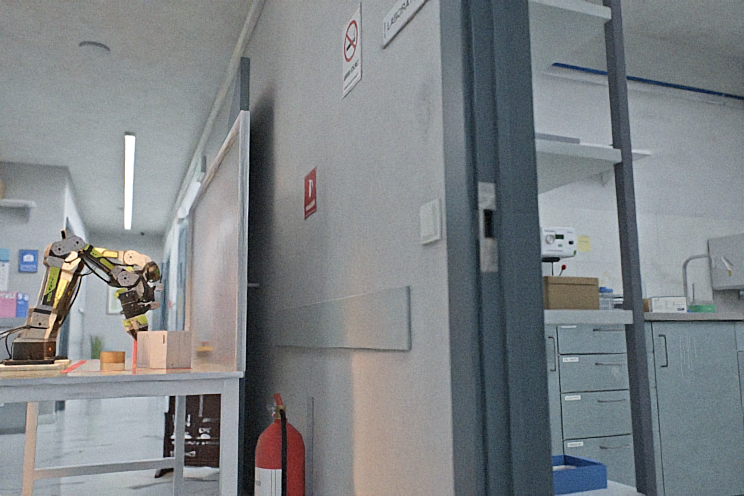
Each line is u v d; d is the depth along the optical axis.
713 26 3.641
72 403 7.977
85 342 10.066
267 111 2.862
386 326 1.425
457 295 1.113
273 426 1.940
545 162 1.380
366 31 1.665
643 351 1.323
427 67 1.307
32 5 3.326
